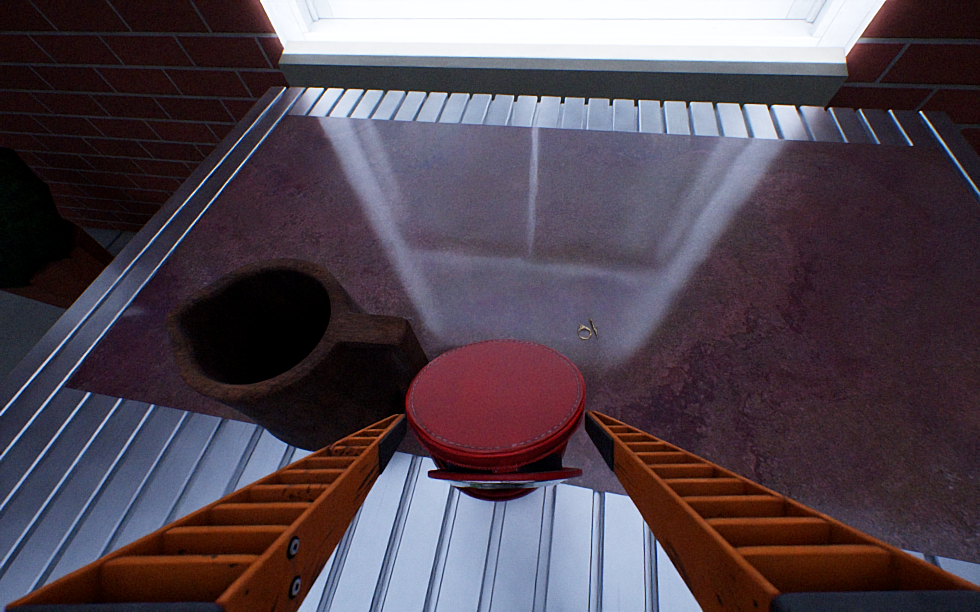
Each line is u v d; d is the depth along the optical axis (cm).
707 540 7.5
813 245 44.5
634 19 75.1
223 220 53.6
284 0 76.5
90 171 135.3
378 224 51.1
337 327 22.6
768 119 58.1
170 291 47.1
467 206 51.9
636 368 37.8
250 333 27.9
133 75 96.3
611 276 44.0
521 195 52.4
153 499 34.2
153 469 35.8
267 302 27.6
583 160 55.5
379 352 28.4
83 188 145.6
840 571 6.8
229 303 25.1
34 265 119.1
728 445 33.4
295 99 70.6
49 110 112.3
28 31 90.6
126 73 96.2
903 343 37.4
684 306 41.2
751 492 9.6
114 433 37.8
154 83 97.4
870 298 40.3
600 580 29.1
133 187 139.3
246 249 50.2
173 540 7.8
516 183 53.8
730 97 71.7
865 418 33.9
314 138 63.0
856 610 5.5
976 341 37.0
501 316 42.1
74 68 97.6
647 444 12.7
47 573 32.0
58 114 113.1
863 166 51.1
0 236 108.4
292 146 62.2
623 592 28.5
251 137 64.6
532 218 49.9
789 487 31.4
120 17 83.6
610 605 28.1
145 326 44.5
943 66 65.6
